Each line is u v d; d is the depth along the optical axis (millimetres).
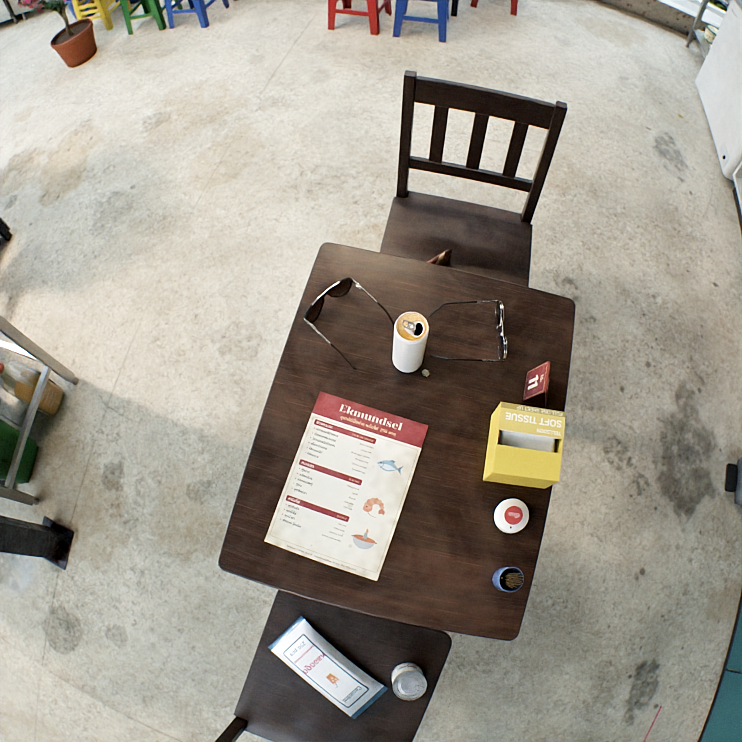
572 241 1991
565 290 1906
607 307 1878
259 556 870
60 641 1416
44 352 1546
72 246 2040
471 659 1429
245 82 2403
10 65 2818
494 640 1450
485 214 1494
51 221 2106
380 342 1019
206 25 2656
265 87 2377
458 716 1351
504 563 858
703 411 1710
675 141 2257
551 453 846
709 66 2206
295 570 861
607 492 1618
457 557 865
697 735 1210
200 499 1637
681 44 2705
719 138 2156
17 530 1277
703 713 1248
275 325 1867
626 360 1795
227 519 1613
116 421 1738
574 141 2214
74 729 1272
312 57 2469
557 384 980
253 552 873
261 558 869
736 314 1865
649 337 1829
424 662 1049
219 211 2069
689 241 2004
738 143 1934
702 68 2312
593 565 1526
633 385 1758
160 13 2595
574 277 1927
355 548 874
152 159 2212
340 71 2410
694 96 2443
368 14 2421
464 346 1013
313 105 2305
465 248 1449
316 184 2107
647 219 2043
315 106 2302
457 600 836
